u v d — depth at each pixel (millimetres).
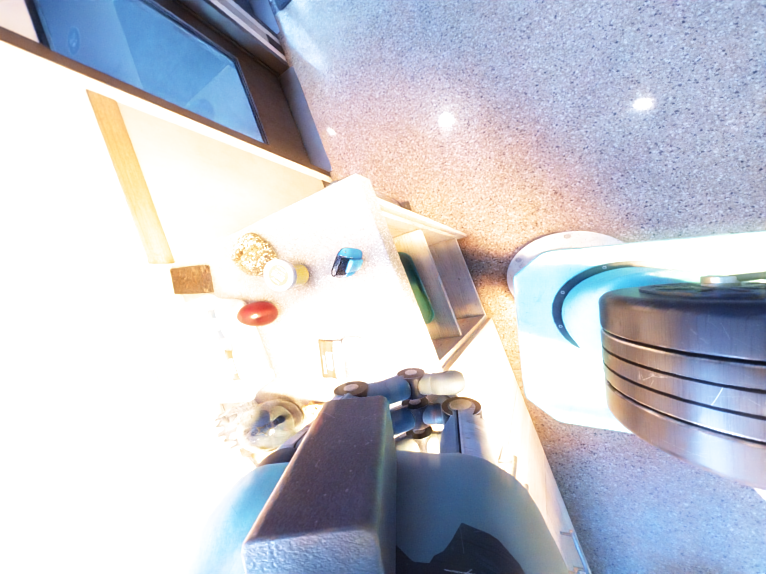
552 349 350
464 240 1277
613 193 1012
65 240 578
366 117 1403
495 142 1159
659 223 968
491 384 801
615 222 1022
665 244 287
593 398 338
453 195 1268
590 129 1014
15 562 418
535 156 1103
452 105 1212
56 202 585
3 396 456
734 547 1009
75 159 636
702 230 923
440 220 1313
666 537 1098
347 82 1421
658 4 890
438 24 1189
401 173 1364
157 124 822
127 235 671
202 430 655
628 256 302
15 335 486
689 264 281
